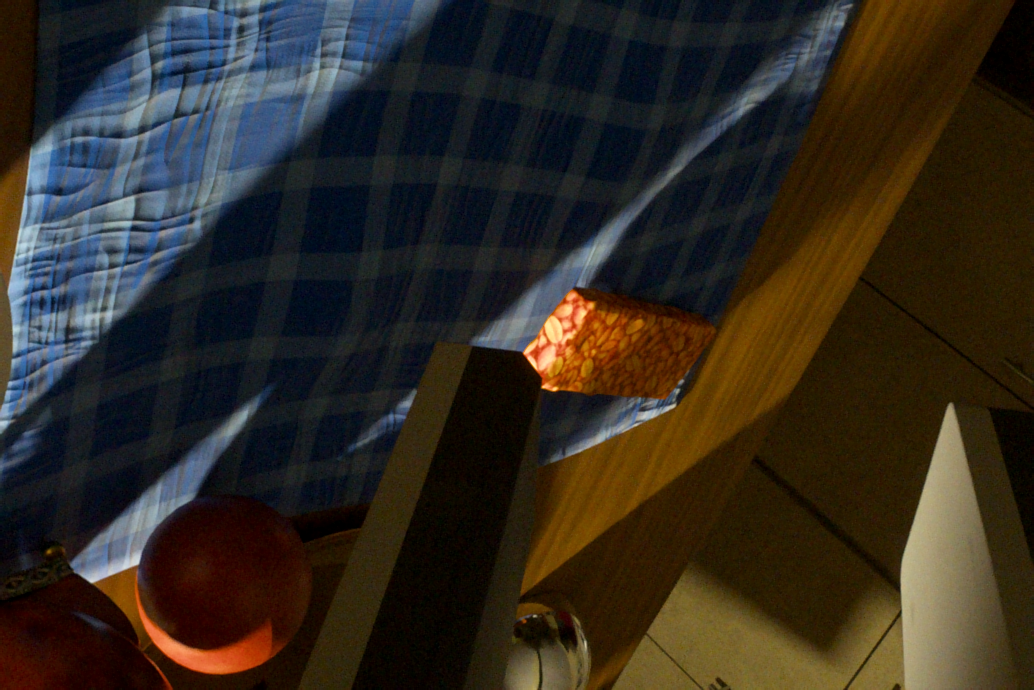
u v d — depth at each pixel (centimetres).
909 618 11.4
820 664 240.3
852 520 234.3
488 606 8.9
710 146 55.0
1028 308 210.2
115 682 35.8
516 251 50.4
